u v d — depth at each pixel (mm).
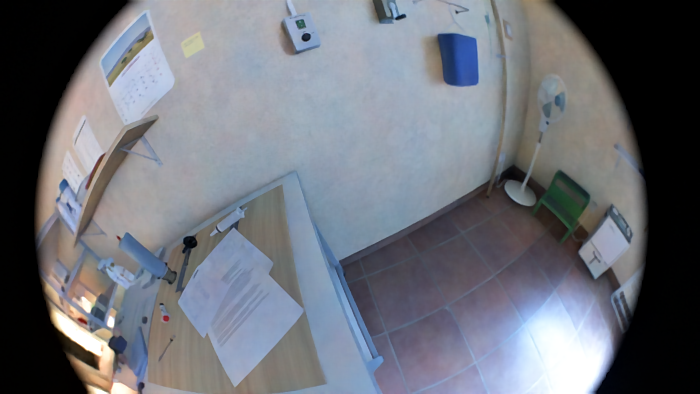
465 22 352
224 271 377
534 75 541
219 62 326
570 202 618
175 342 251
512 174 1372
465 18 332
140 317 342
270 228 442
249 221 496
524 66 529
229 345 240
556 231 787
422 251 1183
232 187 640
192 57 265
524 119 932
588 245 428
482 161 1091
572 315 360
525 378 341
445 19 354
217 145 511
